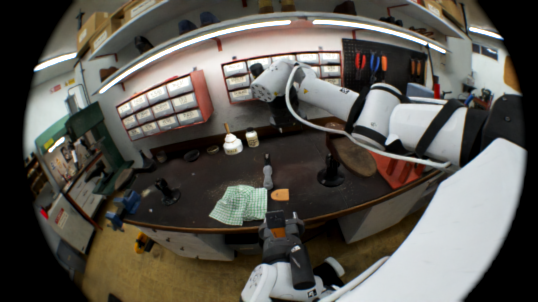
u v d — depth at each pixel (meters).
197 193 0.668
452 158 0.111
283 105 0.406
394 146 0.221
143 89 0.777
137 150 1.027
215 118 0.975
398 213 0.802
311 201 0.566
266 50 0.778
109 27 0.302
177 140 1.028
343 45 0.759
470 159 0.081
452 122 0.107
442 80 0.891
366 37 0.738
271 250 0.252
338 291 0.070
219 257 0.873
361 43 0.747
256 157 0.866
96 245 0.746
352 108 0.280
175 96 0.673
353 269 0.806
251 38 0.729
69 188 0.646
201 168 0.838
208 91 0.864
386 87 0.233
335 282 0.657
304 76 0.346
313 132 1.017
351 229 0.880
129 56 0.618
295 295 0.156
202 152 0.991
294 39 0.751
